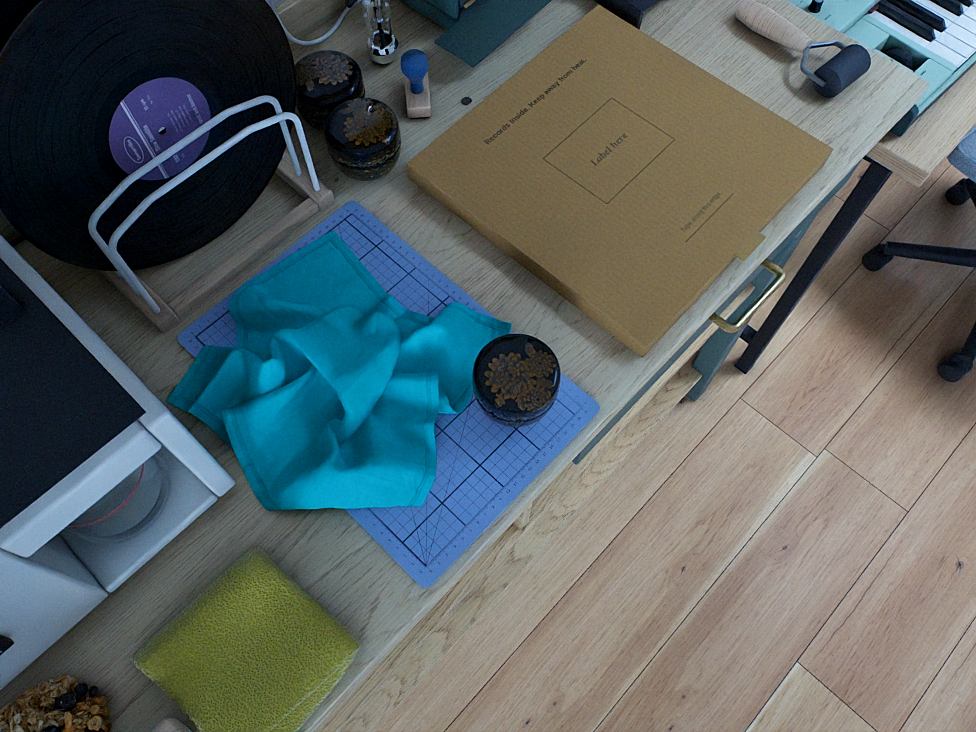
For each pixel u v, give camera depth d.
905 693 1.493
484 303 0.819
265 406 0.739
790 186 0.852
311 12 0.965
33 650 0.643
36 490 0.541
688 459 1.690
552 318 0.811
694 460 1.689
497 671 1.507
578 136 0.882
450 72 0.958
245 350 0.753
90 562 0.681
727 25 0.991
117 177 0.719
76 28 0.614
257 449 0.748
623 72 0.923
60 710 0.636
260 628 0.660
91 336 0.593
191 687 0.638
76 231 0.721
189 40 0.690
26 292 0.609
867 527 1.627
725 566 1.593
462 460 0.741
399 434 0.749
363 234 0.852
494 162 0.866
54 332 0.594
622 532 1.622
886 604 1.562
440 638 1.419
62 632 0.659
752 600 1.564
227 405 0.762
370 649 0.672
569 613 1.553
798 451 1.698
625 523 1.630
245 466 0.741
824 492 1.659
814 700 1.487
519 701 1.485
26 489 0.541
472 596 1.450
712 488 1.662
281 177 0.884
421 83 0.907
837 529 1.625
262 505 0.726
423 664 1.400
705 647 1.526
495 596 1.450
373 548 0.709
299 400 0.765
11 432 0.559
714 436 1.713
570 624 1.544
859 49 0.920
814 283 1.879
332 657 0.648
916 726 1.469
